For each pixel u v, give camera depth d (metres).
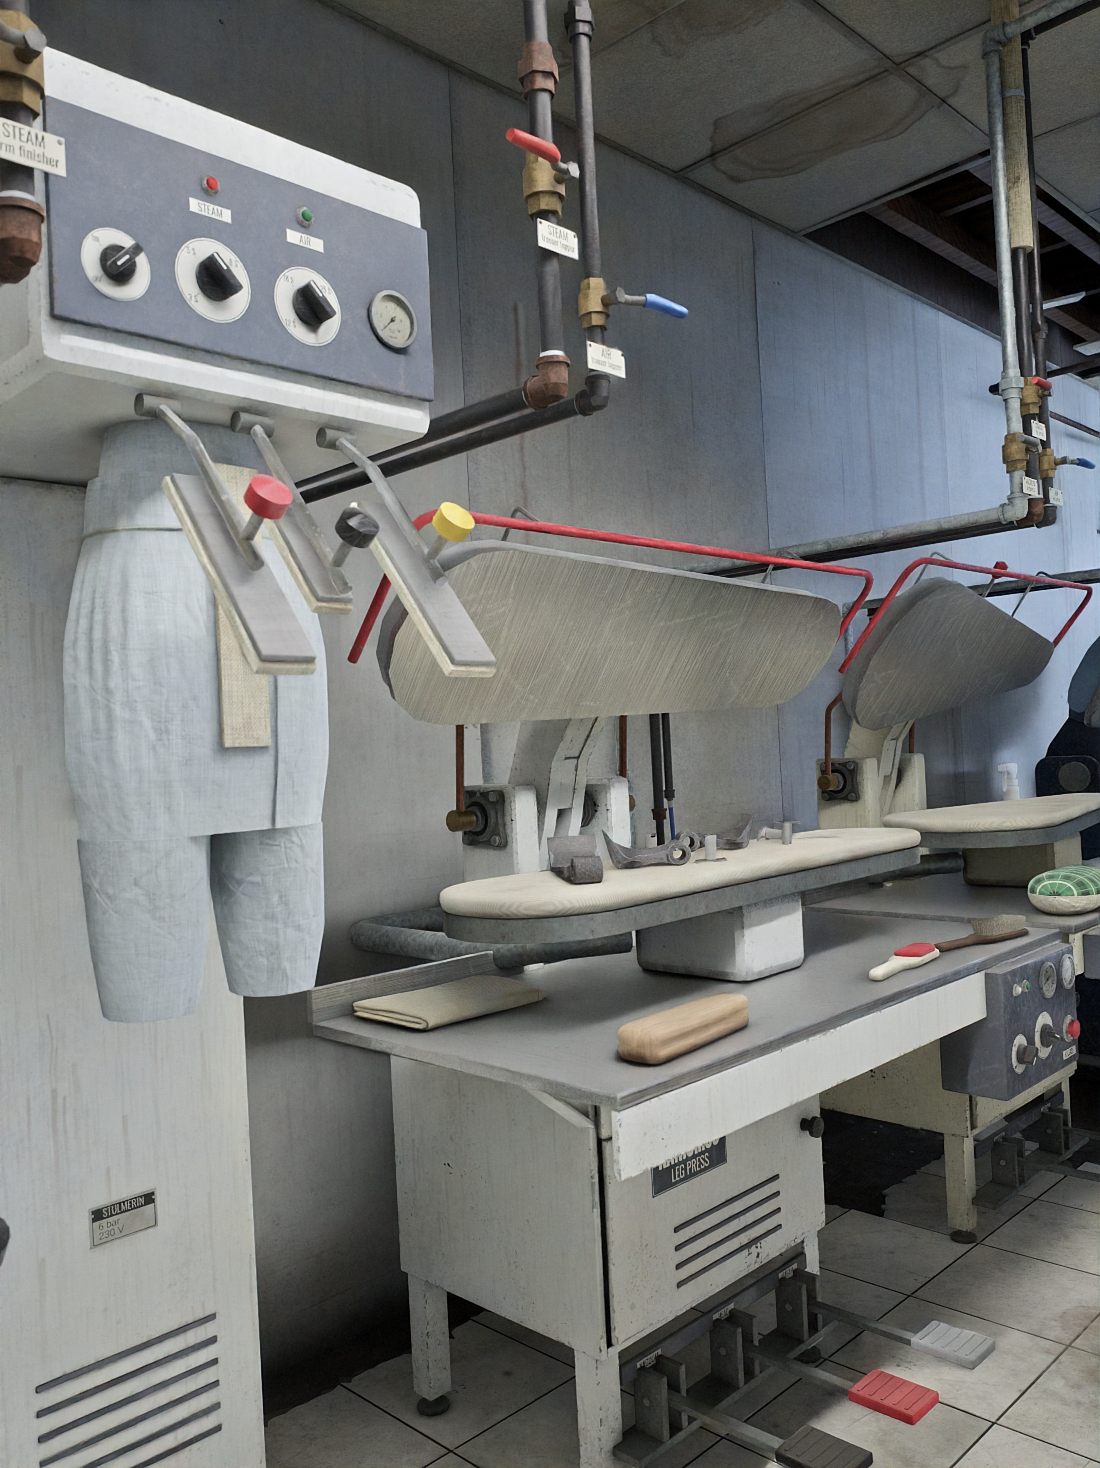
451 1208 2.016
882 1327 2.006
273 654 0.971
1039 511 2.239
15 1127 1.390
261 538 1.256
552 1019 1.683
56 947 1.435
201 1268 1.551
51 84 1.049
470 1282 1.986
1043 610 5.029
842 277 3.941
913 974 1.869
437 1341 2.097
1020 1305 2.379
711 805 3.293
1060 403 5.274
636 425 3.132
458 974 1.936
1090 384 5.503
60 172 0.900
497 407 1.360
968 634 2.858
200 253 1.135
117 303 1.073
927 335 4.368
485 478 2.731
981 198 4.000
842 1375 2.153
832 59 2.741
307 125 2.416
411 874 2.525
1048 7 2.122
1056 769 3.991
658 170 3.247
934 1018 1.838
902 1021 1.766
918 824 2.553
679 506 3.249
